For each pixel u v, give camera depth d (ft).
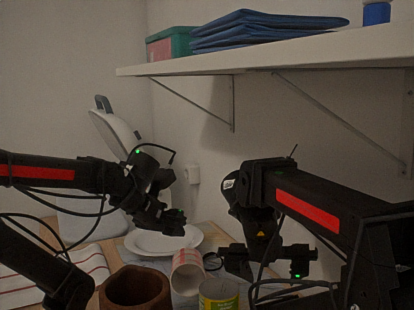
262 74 3.030
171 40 2.631
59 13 5.494
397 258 1.164
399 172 1.905
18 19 5.301
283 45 1.069
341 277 1.161
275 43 1.105
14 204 5.662
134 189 2.332
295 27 1.861
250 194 1.783
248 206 1.818
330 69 1.545
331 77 2.314
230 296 2.205
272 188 1.620
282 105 2.818
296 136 2.696
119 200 2.391
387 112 1.960
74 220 4.493
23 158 1.884
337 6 2.212
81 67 5.730
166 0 5.018
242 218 1.896
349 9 2.130
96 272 3.073
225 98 3.686
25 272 1.950
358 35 0.817
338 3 2.202
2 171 1.817
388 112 1.955
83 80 5.771
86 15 5.643
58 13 5.489
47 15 5.437
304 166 2.645
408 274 1.120
